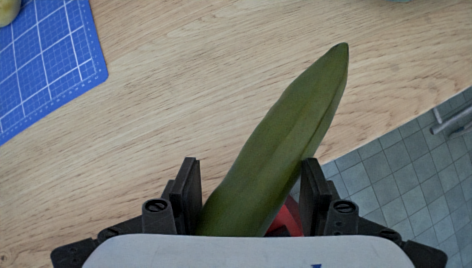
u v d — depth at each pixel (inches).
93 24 14.02
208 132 13.21
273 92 13.23
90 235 13.03
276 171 6.24
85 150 13.46
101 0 14.24
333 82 7.27
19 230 13.26
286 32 13.47
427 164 46.46
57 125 13.68
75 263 3.81
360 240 3.57
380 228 4.52
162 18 13.89
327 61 7.61
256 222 5.91
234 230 5.71
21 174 13.56
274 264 3.16
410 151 46.89
